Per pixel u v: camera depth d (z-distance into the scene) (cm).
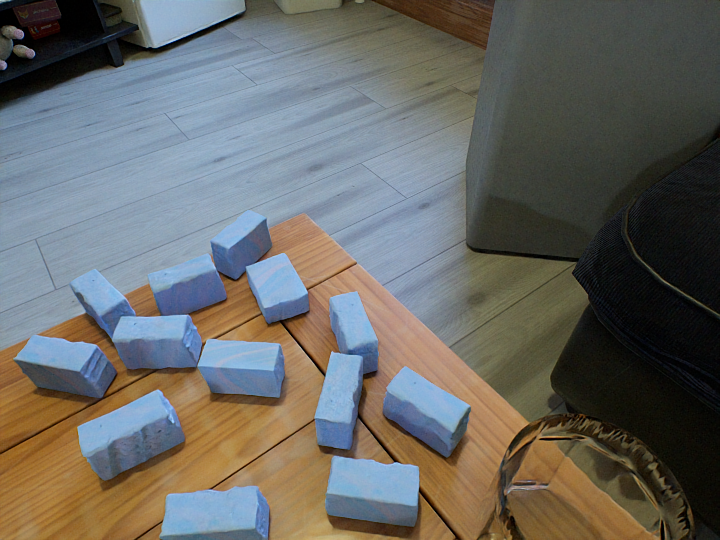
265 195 120.1
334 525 28.7
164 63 174.2
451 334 90.3
